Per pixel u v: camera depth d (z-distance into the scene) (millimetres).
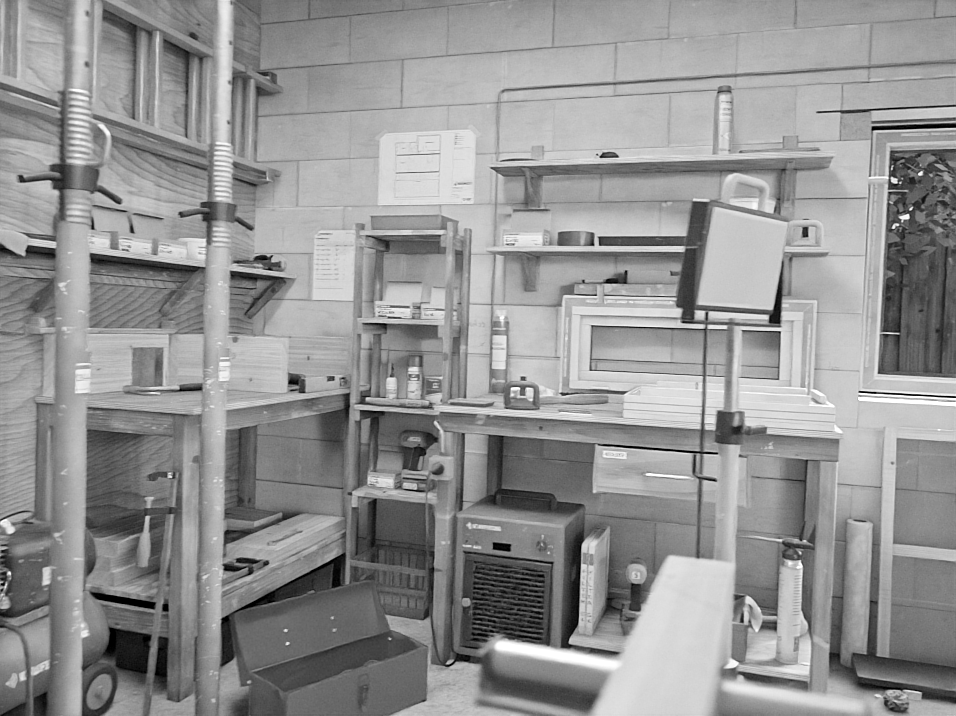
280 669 2312
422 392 3393
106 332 2746
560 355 3206
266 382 2961
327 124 3511
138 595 2525
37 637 2143
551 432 2596
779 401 2368
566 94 3181
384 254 3437
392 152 3417
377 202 3444
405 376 3416
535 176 3185
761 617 2641
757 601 2989
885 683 2618
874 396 2992
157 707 2364
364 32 3449
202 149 3041
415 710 2399
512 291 3263
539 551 2647
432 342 3376
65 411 1643
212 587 2111
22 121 2462
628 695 355
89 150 1656
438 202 3356
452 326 3136
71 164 1629
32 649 2115
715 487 2436
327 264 3522
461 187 3323
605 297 3071
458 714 2383
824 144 2892
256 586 2758
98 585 2588
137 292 2952
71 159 1629
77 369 1646
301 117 3551
